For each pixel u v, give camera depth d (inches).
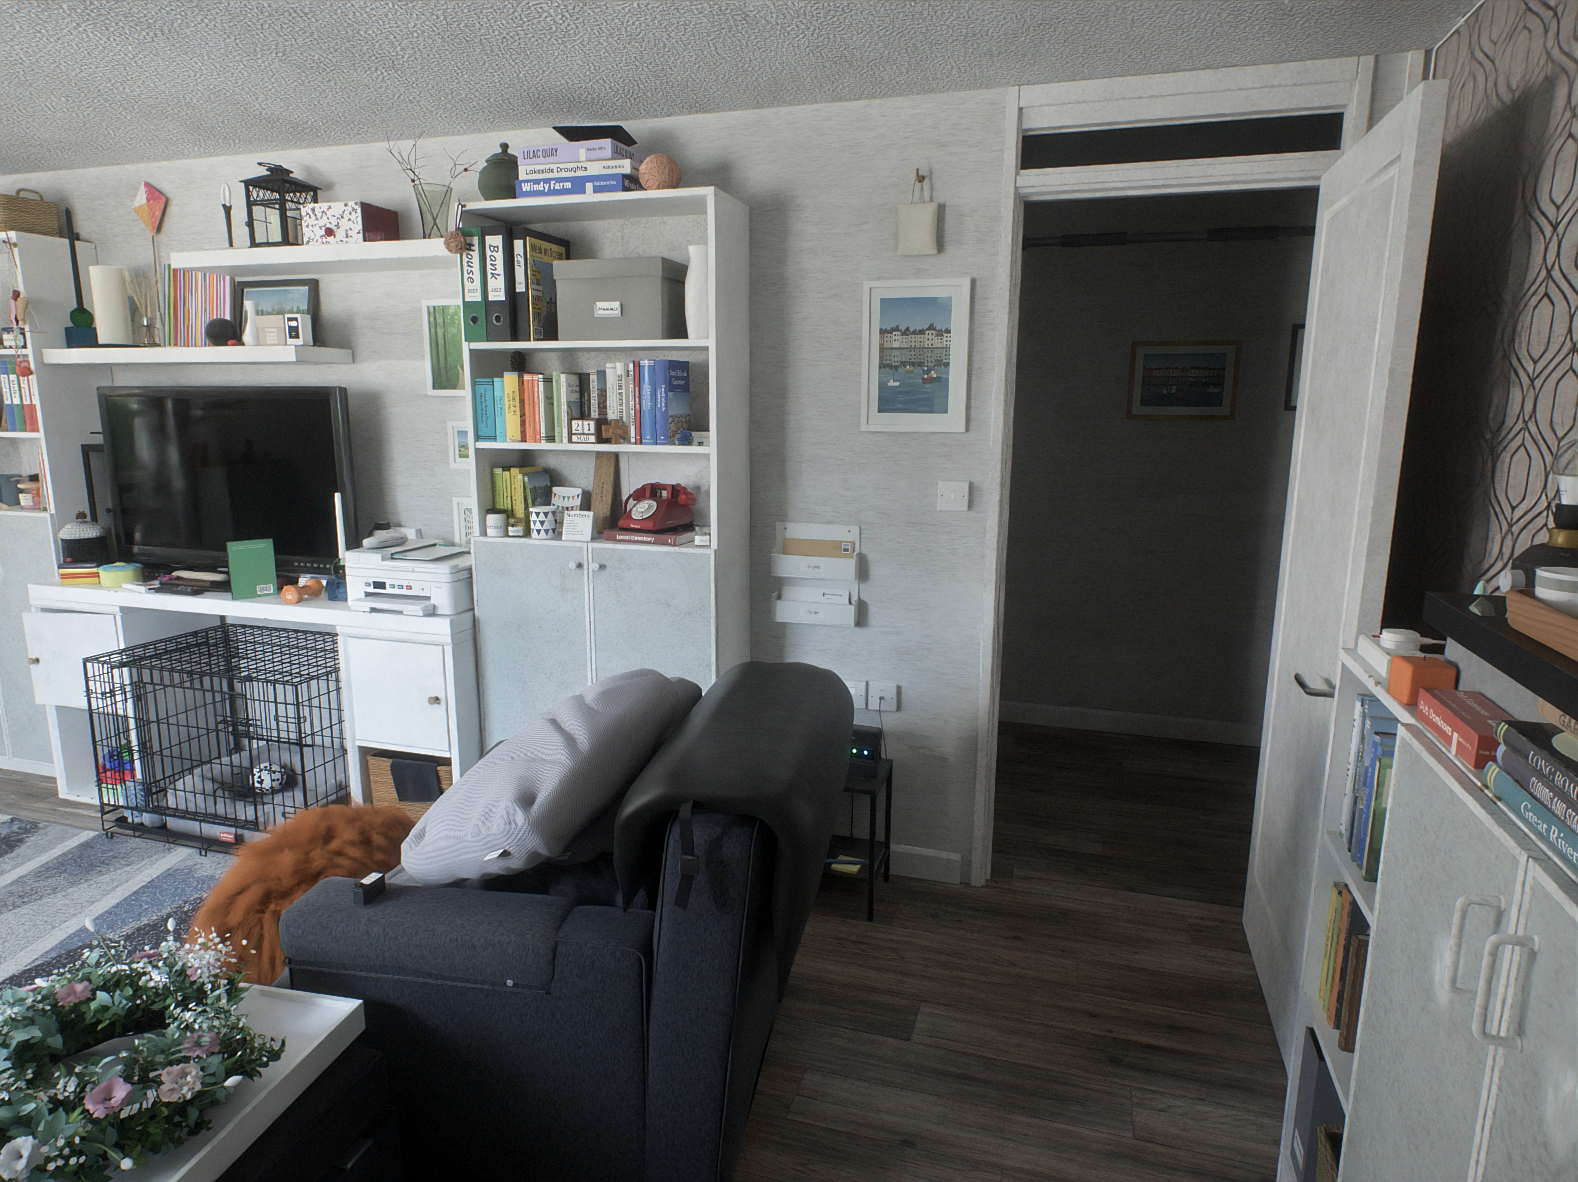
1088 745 163.67
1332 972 64.91
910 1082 82.97
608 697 73.22
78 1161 50.81
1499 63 73.43
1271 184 95.76
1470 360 75.34
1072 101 97.61
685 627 108.92
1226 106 94.18
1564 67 62.95
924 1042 88.12
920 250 103.88
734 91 101.40
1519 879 35.91
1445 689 49.34
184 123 114.28
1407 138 67.19
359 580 117.28
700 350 113.53
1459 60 81.81
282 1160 54.50
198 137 120.48
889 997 94.71
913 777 116.68
